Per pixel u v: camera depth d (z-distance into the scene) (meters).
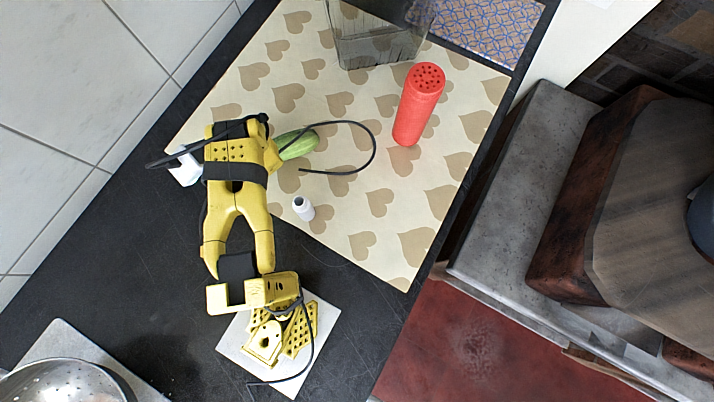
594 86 0.842
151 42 0.508
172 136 0.587
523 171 0.832
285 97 0.609
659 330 0.561
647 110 0.656
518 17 0.661
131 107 0.534
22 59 0.373
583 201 0.679
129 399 0.404
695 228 0.565
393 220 0.549
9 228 0.453
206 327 0.502
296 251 0.534
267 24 0.653
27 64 0.380
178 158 0.363
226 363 0.489
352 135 0.590
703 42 0.637
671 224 0.585
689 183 0.609
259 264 0.282
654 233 0.580
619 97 0.833
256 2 0.669
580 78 0.843
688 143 0.628
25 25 0.361
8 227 0.451
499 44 0.643
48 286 0.515
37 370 0.420
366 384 0.483
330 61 0.631
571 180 0.776
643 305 0.548
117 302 0.510
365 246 0.537
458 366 1.270
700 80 0.700
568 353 1.242
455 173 0.573
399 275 0.525
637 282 0.558
